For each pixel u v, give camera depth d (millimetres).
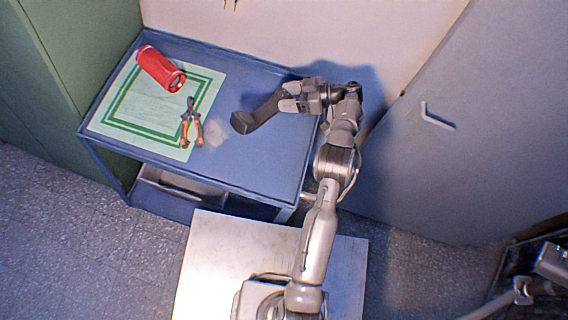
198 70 1101
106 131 949
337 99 835
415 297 1724
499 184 1186
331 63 1143
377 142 1224
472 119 946
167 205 1560
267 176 986
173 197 1582
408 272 1782
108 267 1509
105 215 1617
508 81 763
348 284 949
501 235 1690
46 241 1482
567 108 741
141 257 1569
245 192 927
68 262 1468
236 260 924
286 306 567
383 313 1659
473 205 1397
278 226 989
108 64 1032
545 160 958
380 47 1015
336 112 719
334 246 992
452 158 1154
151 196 1563
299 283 569
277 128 1060
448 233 1750
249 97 1091
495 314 1568
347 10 927
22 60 710
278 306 588
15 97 941
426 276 1789
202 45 1222
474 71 789
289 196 972
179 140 981
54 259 1455
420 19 871
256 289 736
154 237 1625
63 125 1034
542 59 655
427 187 1389
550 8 548
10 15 556
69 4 698
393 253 1817
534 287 520
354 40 1023
